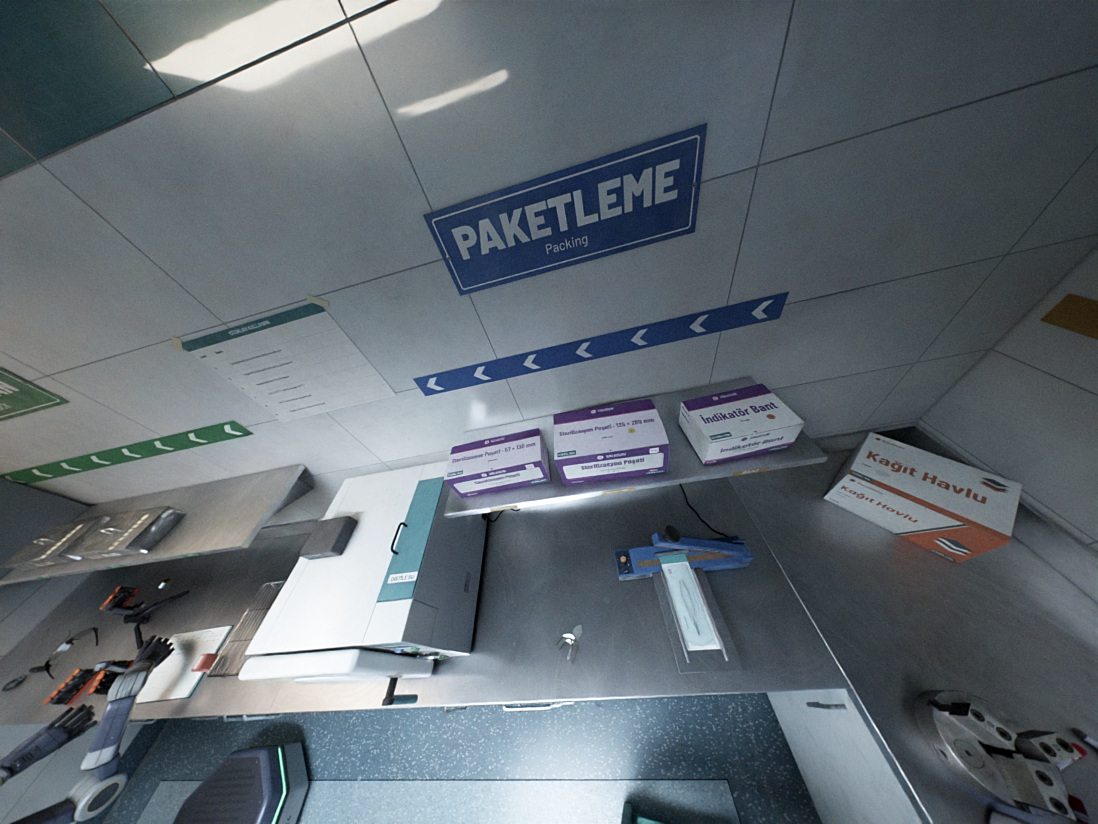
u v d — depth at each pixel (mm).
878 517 874
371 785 1359
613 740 1274
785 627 778
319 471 1089
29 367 723
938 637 700
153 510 966
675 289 634
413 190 496
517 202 509
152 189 484
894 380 851
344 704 897
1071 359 655
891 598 768
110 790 878
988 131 464
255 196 495
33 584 1448
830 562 854
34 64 387
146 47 380
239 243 544
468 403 862
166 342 686
